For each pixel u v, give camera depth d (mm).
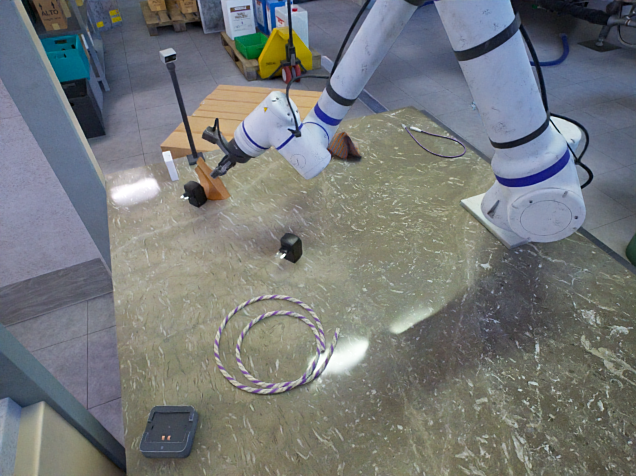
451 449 780
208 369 909
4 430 671
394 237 1204
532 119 824
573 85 3872
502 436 795
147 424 796
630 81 3912
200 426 820
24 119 1450
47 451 711
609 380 873
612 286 1057
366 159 1506
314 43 4834
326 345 947
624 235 2394
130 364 922
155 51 4741
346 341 954
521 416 822
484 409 834
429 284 1073
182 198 1358
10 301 1923
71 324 2014
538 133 839
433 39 4857
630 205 2588
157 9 5431
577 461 760
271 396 862
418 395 857
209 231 1238
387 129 1662
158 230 1246
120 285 1090
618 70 4104
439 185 1383
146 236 1227
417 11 5684
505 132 849
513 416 822
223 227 1250
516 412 828
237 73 4231
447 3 729
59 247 1857
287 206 1317
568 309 1007
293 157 1079
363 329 977
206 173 1252
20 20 1277
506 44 748
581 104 3591
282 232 1229
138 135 3344
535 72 4107
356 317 1002
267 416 832
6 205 1640
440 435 798
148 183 1423
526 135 840
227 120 2463
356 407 841
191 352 941
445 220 1254
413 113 1757
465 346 939
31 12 3932
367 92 3848
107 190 1398
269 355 931
